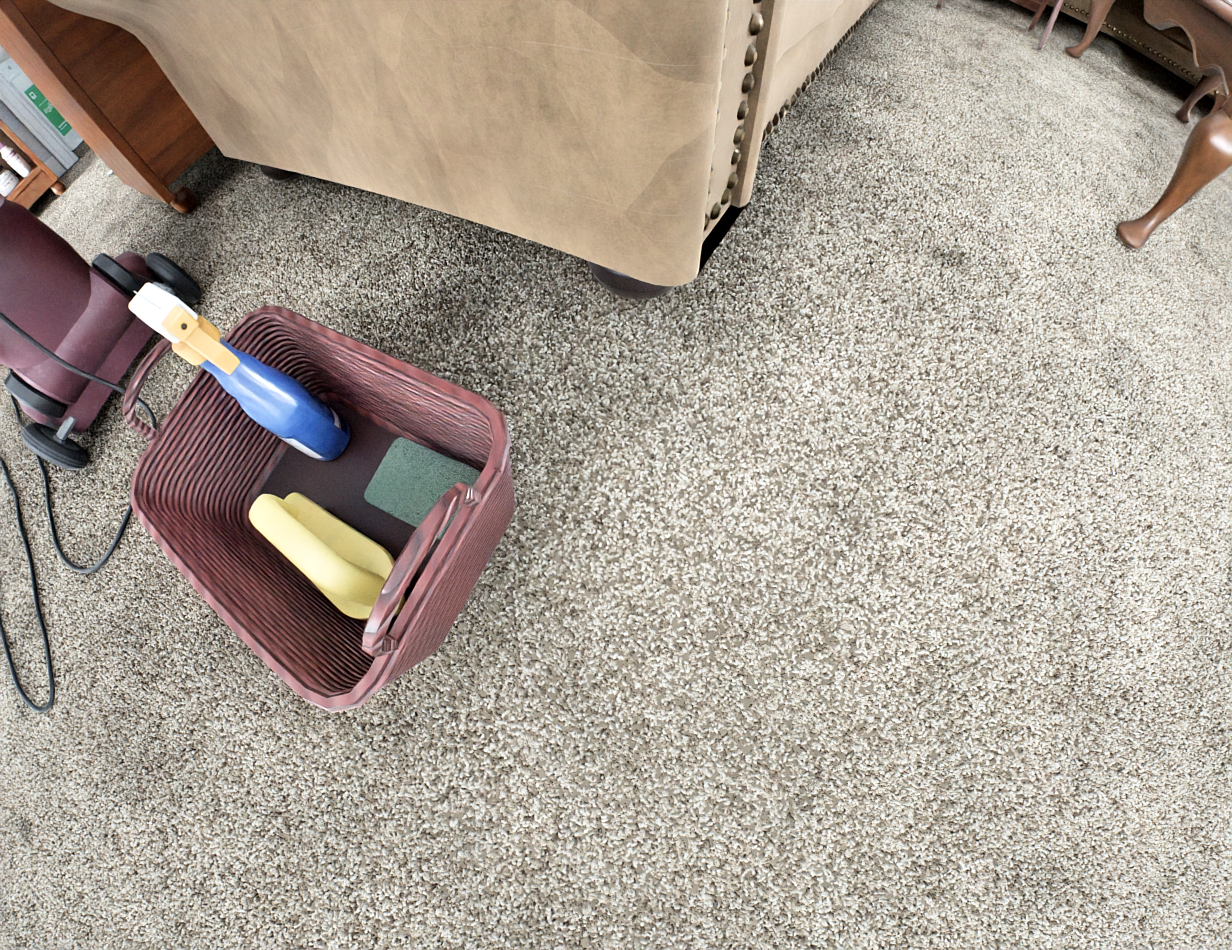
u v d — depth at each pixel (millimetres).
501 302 481
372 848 278
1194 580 310
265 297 519
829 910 247
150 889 239
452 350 459
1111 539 341
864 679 320
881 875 255
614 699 328
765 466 393
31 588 368
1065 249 501
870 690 319
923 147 592
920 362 428
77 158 1012
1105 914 202
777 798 288
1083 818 245
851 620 342
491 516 309
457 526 255
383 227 554
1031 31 958
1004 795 269
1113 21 823
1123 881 211
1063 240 514
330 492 393
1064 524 354
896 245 498
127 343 454
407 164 378
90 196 814
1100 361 422
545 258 502
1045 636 314
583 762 306
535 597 358
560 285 484
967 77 725
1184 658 284
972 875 243
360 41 259
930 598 340
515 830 286
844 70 705
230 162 715
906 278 476
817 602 344
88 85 365
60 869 229
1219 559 314
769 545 368
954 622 328
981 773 281
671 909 262
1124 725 269
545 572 365
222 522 352
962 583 339
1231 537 320
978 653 316
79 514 406
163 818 272
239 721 317
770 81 291
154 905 233
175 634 349
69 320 356
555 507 388
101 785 278
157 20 293
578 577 369
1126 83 856
